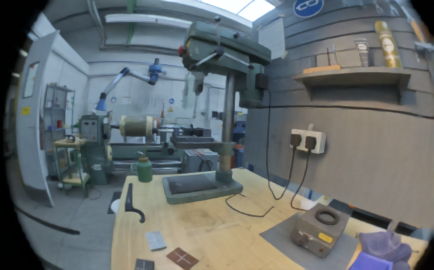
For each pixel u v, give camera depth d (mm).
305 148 485
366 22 210
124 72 2421
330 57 402
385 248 102
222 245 279
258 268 207
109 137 1541
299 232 267
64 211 673
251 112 845
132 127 1922
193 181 566
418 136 128
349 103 366
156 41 3394
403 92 169
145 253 203
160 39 3442
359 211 346
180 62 3944
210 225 354
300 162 554
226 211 433
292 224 355
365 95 307
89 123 1471
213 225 355
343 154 390
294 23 515
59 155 1404
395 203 179
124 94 3242
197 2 2524
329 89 431
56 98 1110
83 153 1465
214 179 626
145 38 3183
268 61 598
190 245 265
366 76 253
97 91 2745
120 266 138
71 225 587
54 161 1034
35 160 422
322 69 381
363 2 166
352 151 360
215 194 508
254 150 819
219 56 453
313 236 234
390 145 232
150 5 2156
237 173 811
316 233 229
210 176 657
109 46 2612
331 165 430
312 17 440
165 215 364
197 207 439
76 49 1891
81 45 1969
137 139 3128
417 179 115
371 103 290
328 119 445
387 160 239
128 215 312
